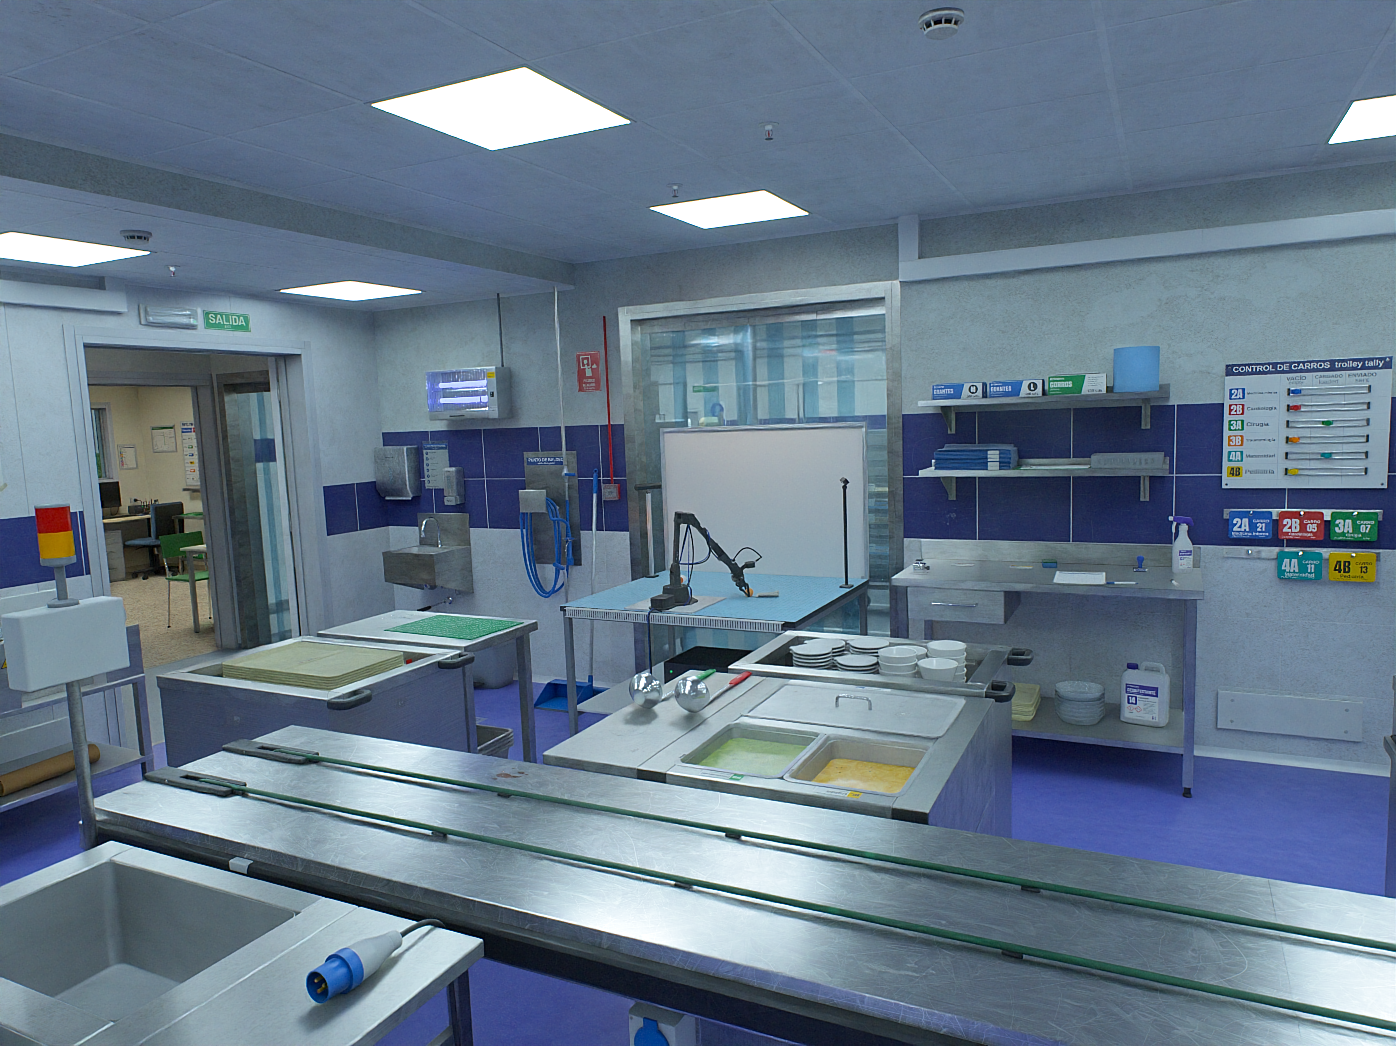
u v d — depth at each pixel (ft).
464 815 6.224
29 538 14.801
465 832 5.843
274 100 9.068
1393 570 13.333
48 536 6.084
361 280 17.071
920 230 15.638
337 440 20.253
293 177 11.833
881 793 6.308
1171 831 12.094
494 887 5.240
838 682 9.166
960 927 4.662
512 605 20.335
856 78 9.044
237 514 23.890
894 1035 4.055
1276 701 14.110
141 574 38.266
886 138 11.095
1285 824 12.172
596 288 18.486
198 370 23.342
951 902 4.901
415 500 21.193
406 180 12.177
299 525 19.938
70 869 5.656
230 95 8.891
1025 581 13.747
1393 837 8.480
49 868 5.680
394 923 4.901
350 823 6.164
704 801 6.306
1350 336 13.229
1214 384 14.032
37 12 7.024
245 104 9.149
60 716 15.262
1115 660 15.098
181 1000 4.300
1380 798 12.845
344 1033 4.022
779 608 14.598
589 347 18.716
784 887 5.121
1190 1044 3.755
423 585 21.355
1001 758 9.570
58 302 14.973
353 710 9.371
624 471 18.700
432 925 4.846
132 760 14.041
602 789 6.576
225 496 23.977
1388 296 12.986
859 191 13.719
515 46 7.987
